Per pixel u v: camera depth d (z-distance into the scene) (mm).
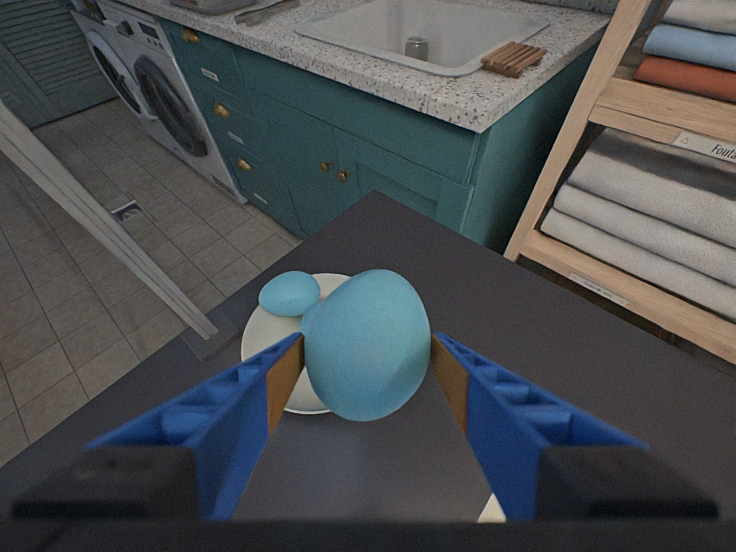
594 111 549
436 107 543
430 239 524
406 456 338
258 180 1409
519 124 633
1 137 194
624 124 532
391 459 337
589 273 754
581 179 672
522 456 63
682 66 504
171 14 964
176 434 71
